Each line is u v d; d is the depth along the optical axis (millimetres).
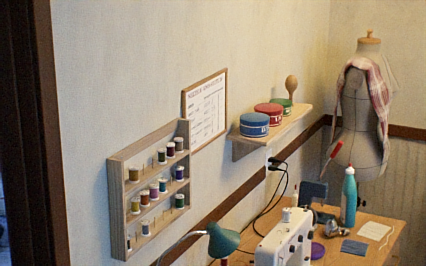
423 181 3578
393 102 3522
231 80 2618
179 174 2290
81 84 1805
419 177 3581
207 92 2439
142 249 2226
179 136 2291
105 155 1955
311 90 3475
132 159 2085
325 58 3593
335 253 2736
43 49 1625
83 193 1890
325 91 3672
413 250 3722
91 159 1898
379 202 3727
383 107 3143
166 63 2172
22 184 1745
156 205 2153
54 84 1681
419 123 3494
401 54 3429
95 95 1867
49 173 1718
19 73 1647
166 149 2172
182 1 2198
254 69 2795
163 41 2134
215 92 2496
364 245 2788
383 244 2801
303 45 3264
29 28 1597
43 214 1758
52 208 1751
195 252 2580
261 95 2904
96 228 1974
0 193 2653
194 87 2332
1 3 1593
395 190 3664
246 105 2781
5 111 1707
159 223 2239
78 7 1743
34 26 1589
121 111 1991
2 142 1745
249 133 2620
